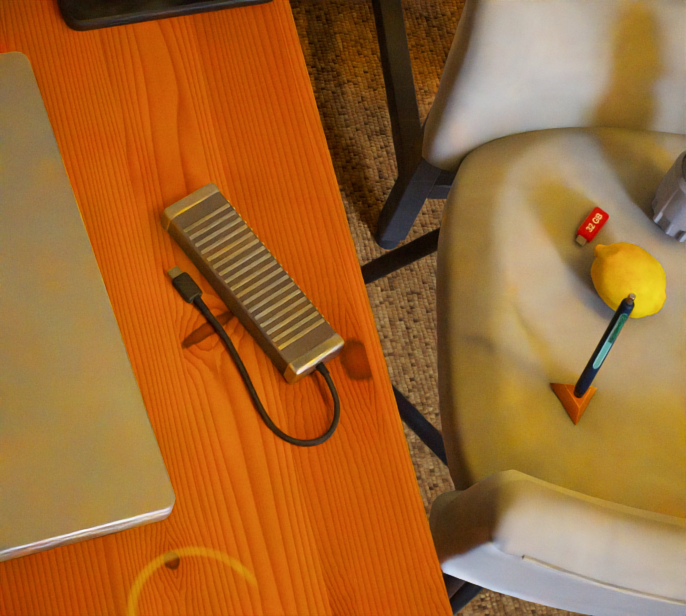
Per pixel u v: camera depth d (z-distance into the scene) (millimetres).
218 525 1138
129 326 1185
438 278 1640
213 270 1198
